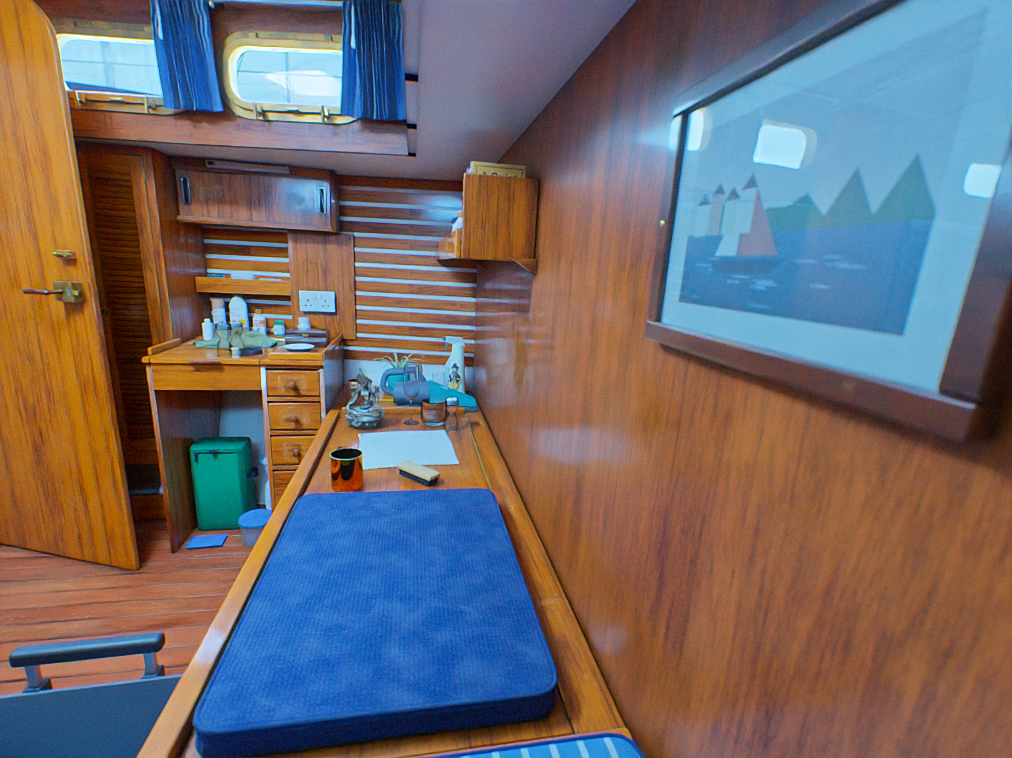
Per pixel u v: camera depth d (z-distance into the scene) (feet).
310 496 3.578
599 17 2.196
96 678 4.209
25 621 4.793
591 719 2.090
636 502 2.011
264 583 2.606
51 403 5.244
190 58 4.687
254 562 2.906
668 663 1.754
